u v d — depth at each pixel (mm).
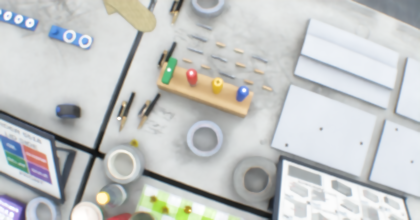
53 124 1263
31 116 1266
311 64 1279
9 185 1232
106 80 1285
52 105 1272
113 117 1267
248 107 1203
